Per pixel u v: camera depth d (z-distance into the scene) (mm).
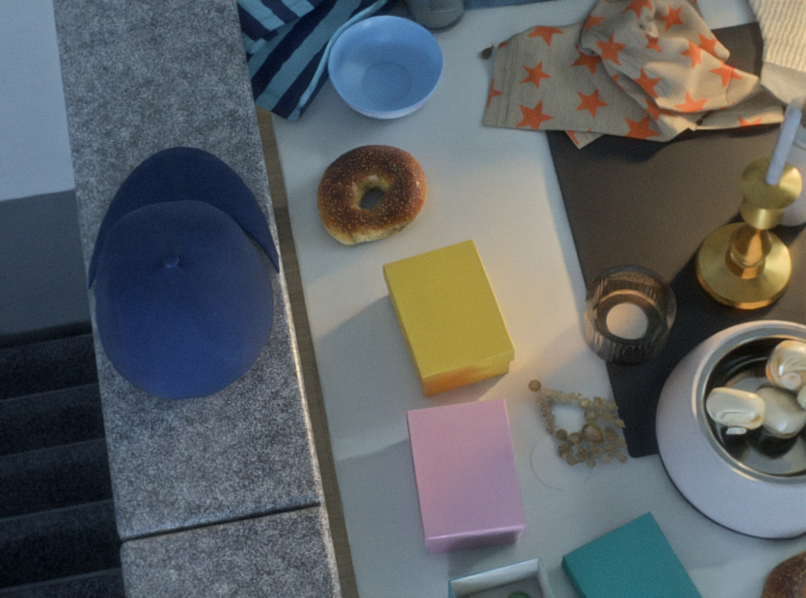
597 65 1738
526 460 1572
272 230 1609
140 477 1508
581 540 1540
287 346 1558
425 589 1523
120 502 1499
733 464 1497
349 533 1547
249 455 1515
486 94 1736
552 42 1739
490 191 1690
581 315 1632
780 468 1543
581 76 1733
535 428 1585
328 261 1660
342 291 1647
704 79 1721
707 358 1538
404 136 1717
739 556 1531
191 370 1499
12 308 5390
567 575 1525
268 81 1745
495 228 1672
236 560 1475
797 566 1499
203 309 1480
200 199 1600
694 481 1526
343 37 1724
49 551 4574
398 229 1664
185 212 1522
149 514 1493
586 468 1568
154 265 1492
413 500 1558
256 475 1507
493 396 1599
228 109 1663
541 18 1773
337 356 1619
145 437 1523
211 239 1505
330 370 1613
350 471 1571
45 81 2470
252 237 1605
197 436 1523
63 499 4825
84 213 1619
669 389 1565
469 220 1677
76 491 4834
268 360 1552
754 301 1617
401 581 1527
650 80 1703
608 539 1515
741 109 1714
